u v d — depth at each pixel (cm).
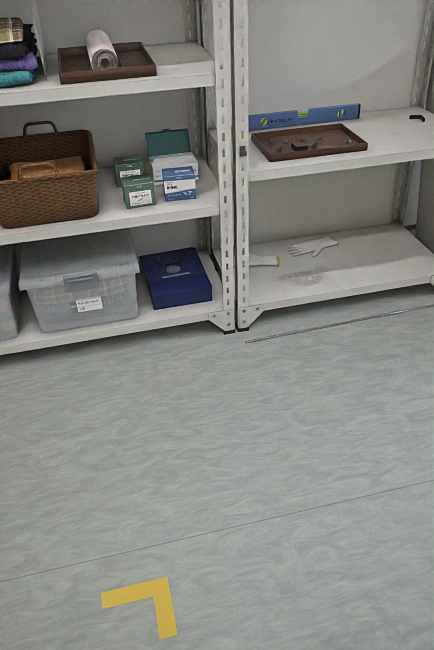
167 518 150.5
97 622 129.4
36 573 139.4
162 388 190.5
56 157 199.0
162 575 137.9
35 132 199.4
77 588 136.0
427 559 139.1
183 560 140.9
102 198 188.5
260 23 196.0
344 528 146.5
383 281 217.9
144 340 211.5
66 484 160.4
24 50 148.2
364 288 216.3
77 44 186.6
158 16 187.4
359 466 162.1
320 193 240.8
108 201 186.5
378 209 252.5
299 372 194.7
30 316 206.8
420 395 184.0
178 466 164.2
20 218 171.0
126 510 152.9
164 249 238.8
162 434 174.2
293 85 211.3
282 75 208.2
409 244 239.9
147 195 180.4
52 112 196.9
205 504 153.6
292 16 197.2
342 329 213.0
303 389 188.0
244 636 126.0
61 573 139.2
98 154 209.1
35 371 199.4
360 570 137.4
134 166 192.1
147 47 186.9
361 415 177.9
